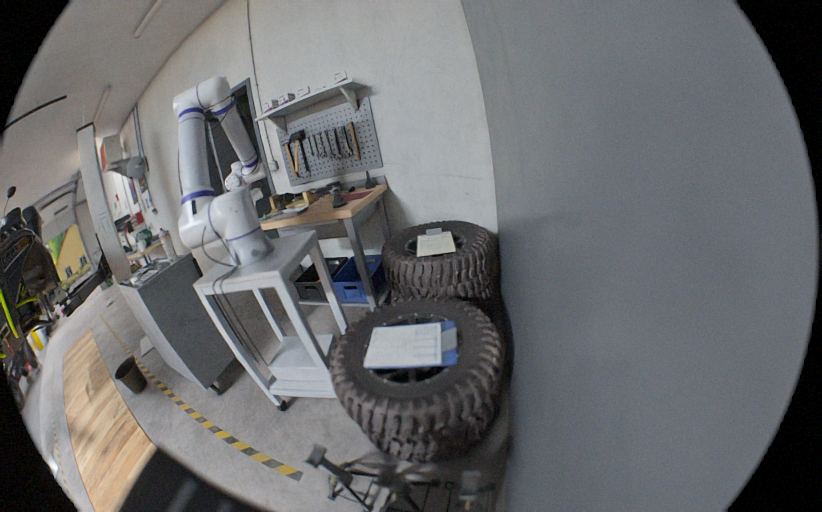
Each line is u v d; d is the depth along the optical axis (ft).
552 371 1.240
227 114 2.937
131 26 2.103
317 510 2.094
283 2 4.111
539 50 0.857
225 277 2.596
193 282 3.947
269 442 3.160
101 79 2.927
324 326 6.063
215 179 7.602
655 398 0.312
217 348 4.268
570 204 0.966
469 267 4.227
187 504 0.436
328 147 5.810
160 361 5.089
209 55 5.087
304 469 2.729
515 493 1.524
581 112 0.670
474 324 3.113
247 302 7.805
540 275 1.652
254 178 4.214
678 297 0.302
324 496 2.317
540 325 1.639
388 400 2.287
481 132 4.930
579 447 0.648
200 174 2.606
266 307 4.116
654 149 0.341
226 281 2.587
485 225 5.842
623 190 0.516
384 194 6.097
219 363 4.229
